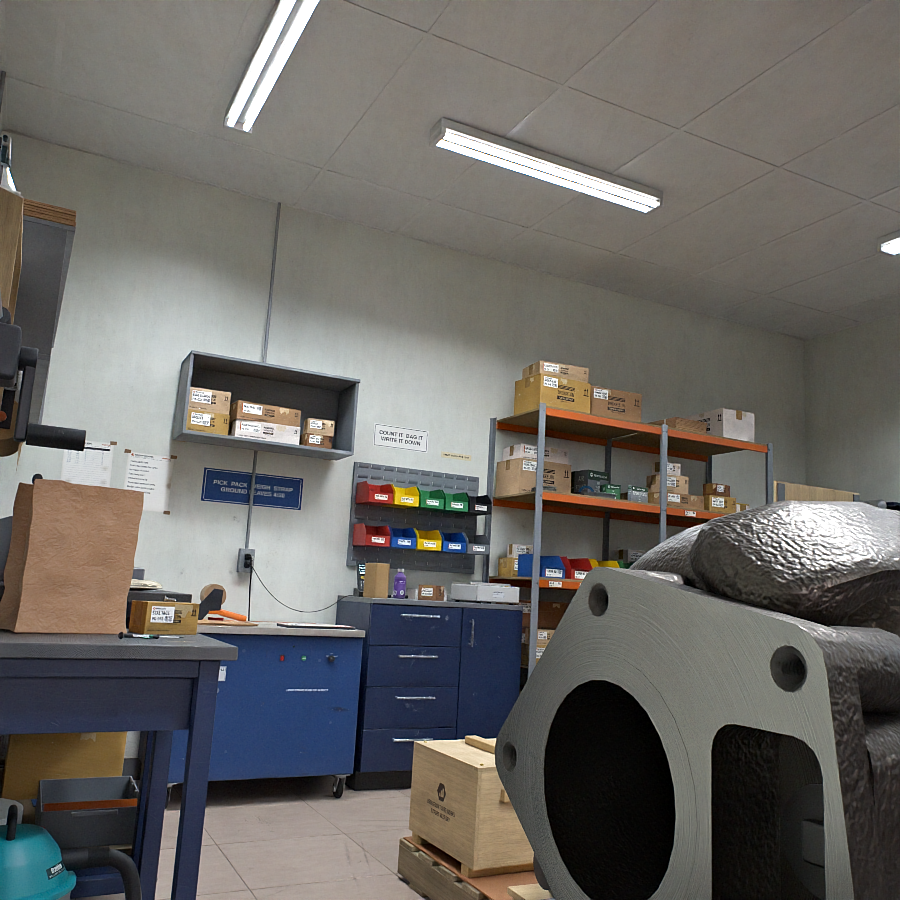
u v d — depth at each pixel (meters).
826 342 6.310
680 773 0.227
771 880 0.222
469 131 3.780
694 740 0.224
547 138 3.857
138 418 4.194
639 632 0.249
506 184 4.306
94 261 4.186
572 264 5.281
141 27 3.250
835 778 0.186
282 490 4.482
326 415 4.612
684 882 0.221
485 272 5.234
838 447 6.103
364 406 4.757
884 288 5.395
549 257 5.193
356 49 3.302
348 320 4.773
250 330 4.506
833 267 5.112
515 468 4.882
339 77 3.488
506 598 4.470
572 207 4.517
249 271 4.542
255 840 3.165
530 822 0.286
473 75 3.422
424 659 4.195
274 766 3.702
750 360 6.205
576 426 5.114
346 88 3.561
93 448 4.082
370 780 4.057
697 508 5.140
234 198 4.552
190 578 4.218
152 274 4.307
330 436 4.422
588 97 3.520
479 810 2.497
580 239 4.910
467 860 2.499
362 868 2.916
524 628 4.758
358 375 4.762
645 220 4.622
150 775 2.253
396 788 4.112
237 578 4.323
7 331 0.596
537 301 5.389
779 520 0.247
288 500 4.491
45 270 2.389
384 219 4.793
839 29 3.044
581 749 0.290
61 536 2.016
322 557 4.542
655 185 4.232
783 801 0.226
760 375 6.234
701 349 5.994
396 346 4.893
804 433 6.376
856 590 0.226
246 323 4.501
